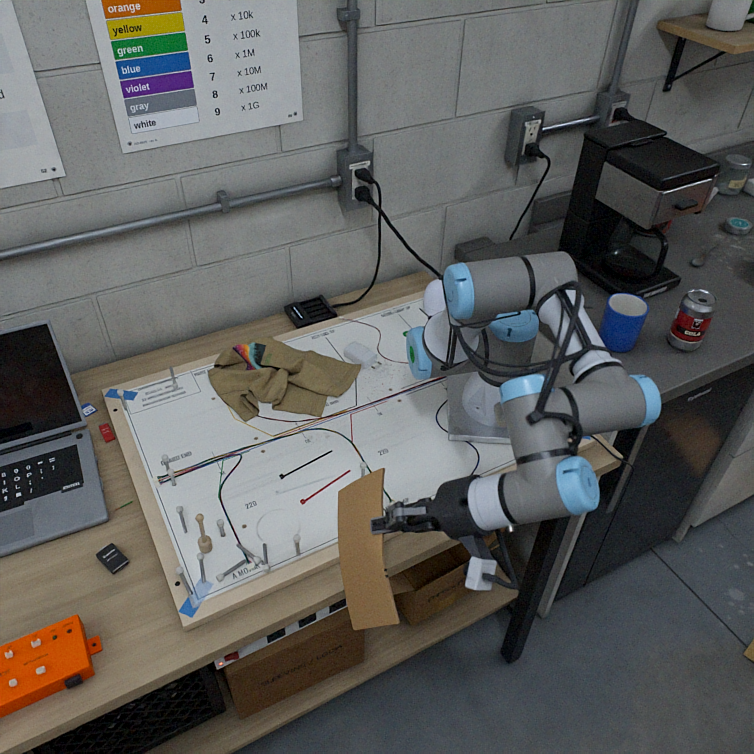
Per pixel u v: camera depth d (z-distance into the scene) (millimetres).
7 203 1115
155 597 991
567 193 1740
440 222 1609
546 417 744
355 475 1146
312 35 1194
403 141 1419
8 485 1122
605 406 765
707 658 1816
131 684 896
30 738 845
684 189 1342
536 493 739
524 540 1842
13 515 1077
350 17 1177
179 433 1212
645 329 1429
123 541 1062
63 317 1286
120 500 1121
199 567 1009
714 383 1500
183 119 1168
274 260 1444
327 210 1431
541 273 884
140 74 1091
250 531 1058
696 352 1374
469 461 1174
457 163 1526
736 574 2010
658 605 1930
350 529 983
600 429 775
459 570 1558
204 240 1333
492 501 772
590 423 764
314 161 1345
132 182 1198
